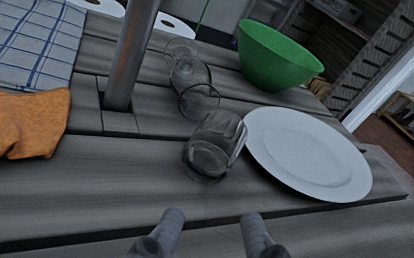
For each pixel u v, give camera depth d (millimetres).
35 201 253
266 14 2632
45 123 311
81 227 254
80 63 449
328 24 2779
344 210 464
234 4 2443
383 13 2324
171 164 367
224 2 2396
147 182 327
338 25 2682
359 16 2425
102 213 273
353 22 2452
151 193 318
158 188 328
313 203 441
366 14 2450
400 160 2997
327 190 448
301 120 620
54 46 443
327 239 391
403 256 440
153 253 113
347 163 573
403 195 619
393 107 4150
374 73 2330
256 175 430
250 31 759
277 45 800
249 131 474
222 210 346
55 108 332
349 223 443
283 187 438
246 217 156
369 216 485
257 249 124
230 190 379
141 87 474
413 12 1952
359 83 2359
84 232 254
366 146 2831
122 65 358
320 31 2857
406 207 575
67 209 261
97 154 325
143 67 530
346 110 2551
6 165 266
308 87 2539
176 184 345
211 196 355
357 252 398
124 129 378
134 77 378
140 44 343
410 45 2156
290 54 794
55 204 259
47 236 238
